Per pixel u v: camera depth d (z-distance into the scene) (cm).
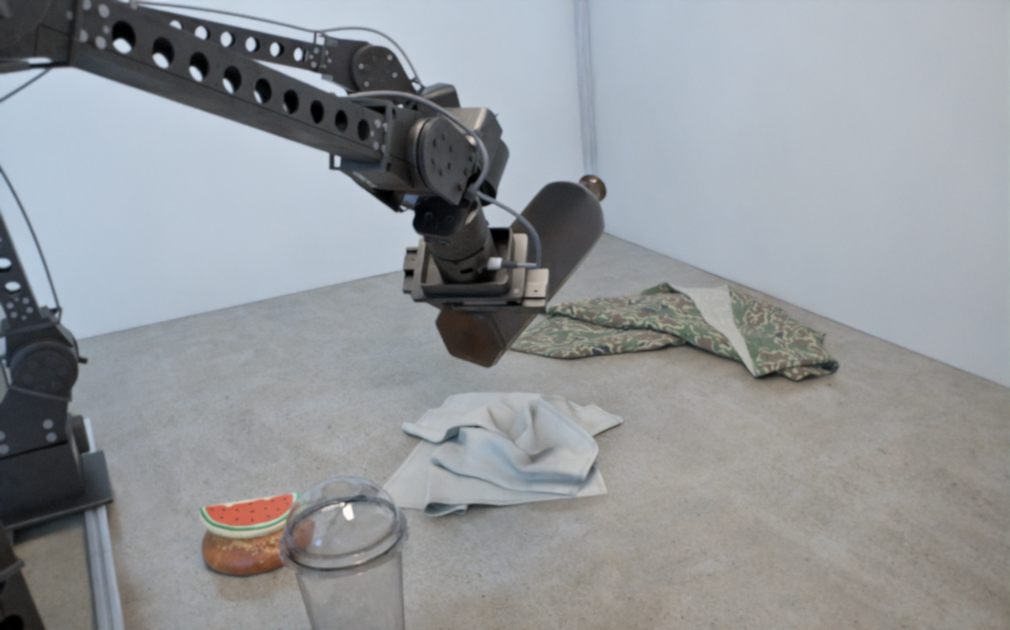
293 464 116.8
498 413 118.7
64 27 46.3
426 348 149.0
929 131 121.5
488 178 83.7
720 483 104.1
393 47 176.8
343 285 183.4
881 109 127.7
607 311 150.1
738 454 109.6
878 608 82.6
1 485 104.6
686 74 164.7
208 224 171.3
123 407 137.7
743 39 149.5
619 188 193.1
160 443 125.5
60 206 160.2
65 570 99.2
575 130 197.4
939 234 123.6
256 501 99.6
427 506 104.2
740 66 151.5
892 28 123.2
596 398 126.8
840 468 104.8
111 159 161.6
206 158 168.1
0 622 47.8
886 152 128.5
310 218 178.8
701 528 96.3
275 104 60.2
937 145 120.8
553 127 195.1
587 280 173.4
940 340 127.2
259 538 96.1
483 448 109.4
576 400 126.8
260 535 96.0
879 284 134.9
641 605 85.8
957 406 115.8
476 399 127.3
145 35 50.6
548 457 110.9
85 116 158.2
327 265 182.7
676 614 84.2
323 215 179.7
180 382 144.7
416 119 74.9
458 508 102.3
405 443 119.5
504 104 189.2
